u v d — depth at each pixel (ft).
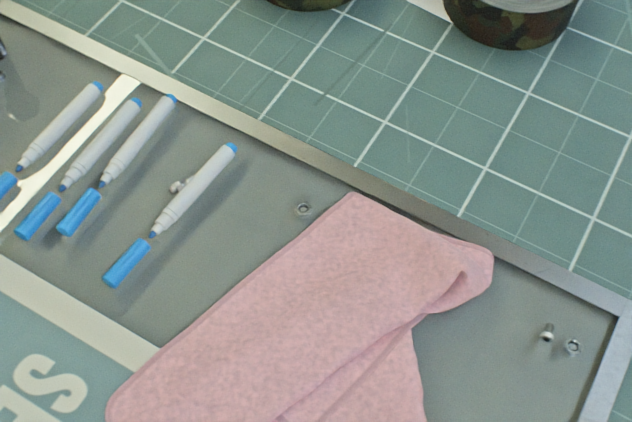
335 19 2.504
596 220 2.122
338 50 2.432
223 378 1.832
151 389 1.824
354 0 2.552
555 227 2.107
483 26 2.400
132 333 1.901
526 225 2.108
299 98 2.325
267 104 2.310
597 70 2.415
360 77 2.375
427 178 2.182
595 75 2.403
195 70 2.373
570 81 2.388
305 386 1.818
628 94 2.366
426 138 2.257
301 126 2.269
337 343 1.871
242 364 1.845
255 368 1.843
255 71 2.377
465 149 2.239
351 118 2.289
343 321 1.896
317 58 2.412
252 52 2.419
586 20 2.530
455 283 1.926
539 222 2.114
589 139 2.270
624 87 2.380
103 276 1.948
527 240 2.083
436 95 2.344
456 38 2.472
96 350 1.877
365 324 1.887
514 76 2.393
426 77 2.382
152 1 2.527
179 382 1.829
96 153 2.155
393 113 2.303
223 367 1.842
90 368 1.853
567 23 2.464
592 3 2.573
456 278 1.928
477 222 2.109
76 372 1.847
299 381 1.823
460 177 2.187
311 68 2.390
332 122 2.280
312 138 2.247
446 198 2.148
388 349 1.882
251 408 1.800
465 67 2.408
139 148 2.181
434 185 2.170
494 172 2.199
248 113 2.290
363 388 1.844
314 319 1.901
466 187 2.169
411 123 2.285
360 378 1.854
